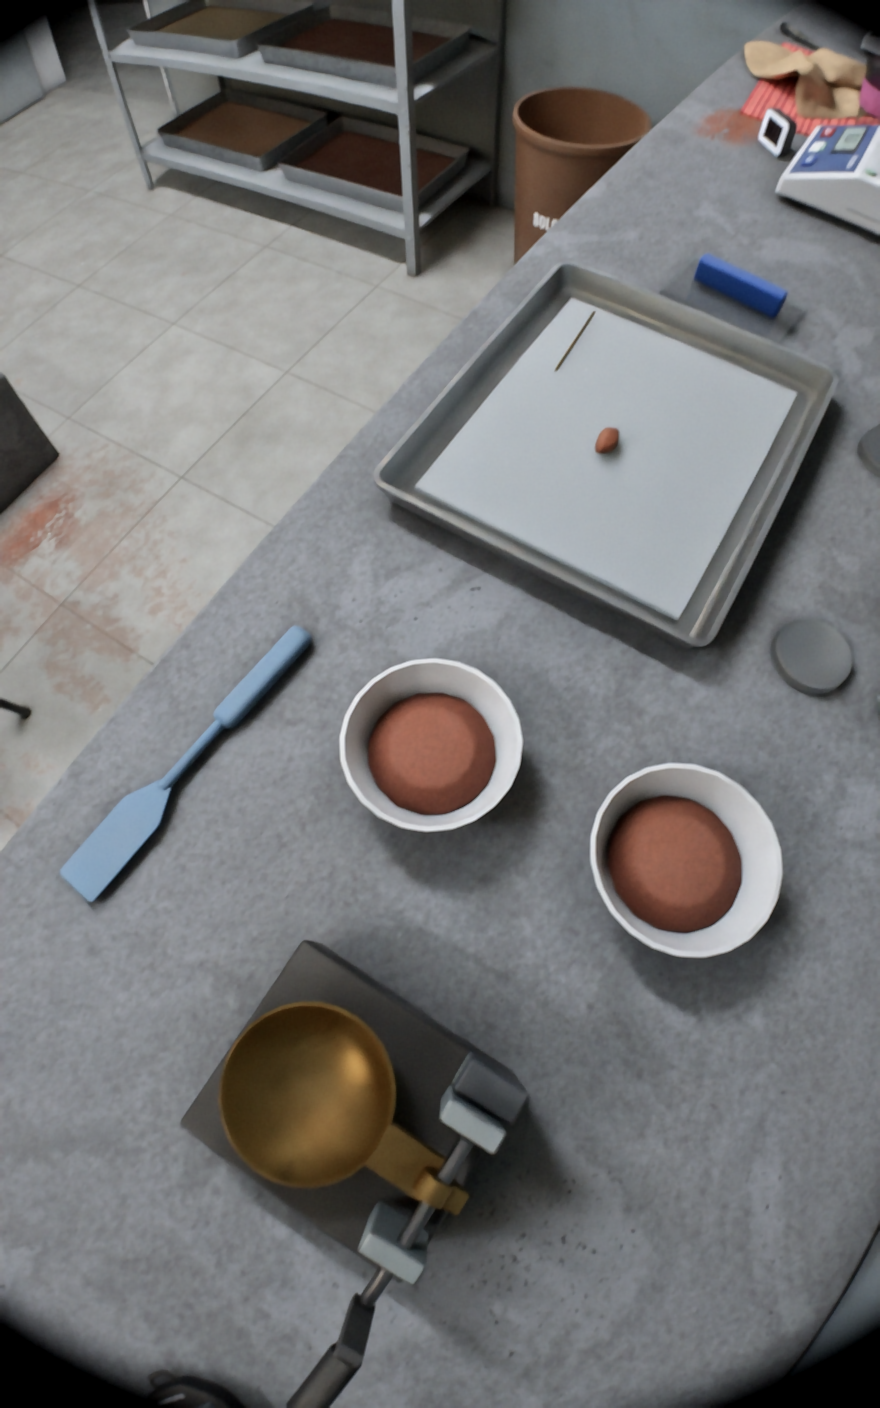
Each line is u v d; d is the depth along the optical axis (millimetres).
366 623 543
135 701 518
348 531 579
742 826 449
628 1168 391
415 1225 299
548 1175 390
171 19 1879
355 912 455
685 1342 347
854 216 743
